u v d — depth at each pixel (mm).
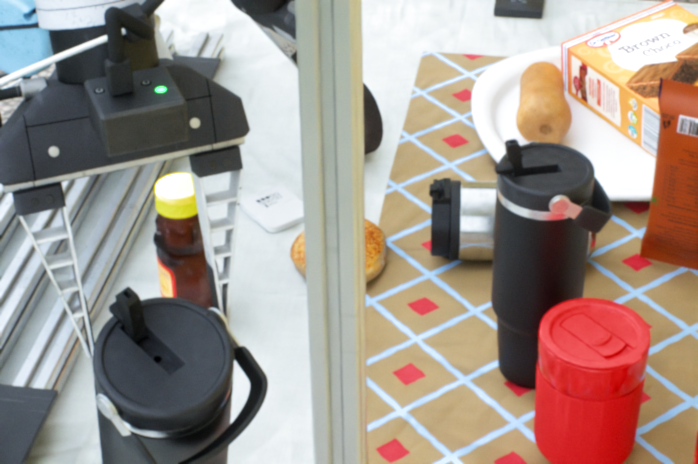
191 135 801
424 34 1801
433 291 1384
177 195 1262
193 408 788
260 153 1587
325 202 550
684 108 1303
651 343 1318
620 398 1127
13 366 1307
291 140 1607
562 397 1134
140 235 1467
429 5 1863
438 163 1563
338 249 556
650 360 1299
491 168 1554
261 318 1357
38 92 780
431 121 1633
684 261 1402
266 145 1599
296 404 1261
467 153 1578
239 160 819
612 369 1107
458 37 1793
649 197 1465
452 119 1636
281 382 1284
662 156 1332
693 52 1586
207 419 807
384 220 1480
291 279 1404
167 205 1265
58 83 783
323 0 502
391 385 1278
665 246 1392
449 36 1795
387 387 1275
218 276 843
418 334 1333
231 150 816
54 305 1329
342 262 559
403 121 1635
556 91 1557
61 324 1314
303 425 1239
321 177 539
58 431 1238
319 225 551
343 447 615
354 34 505
